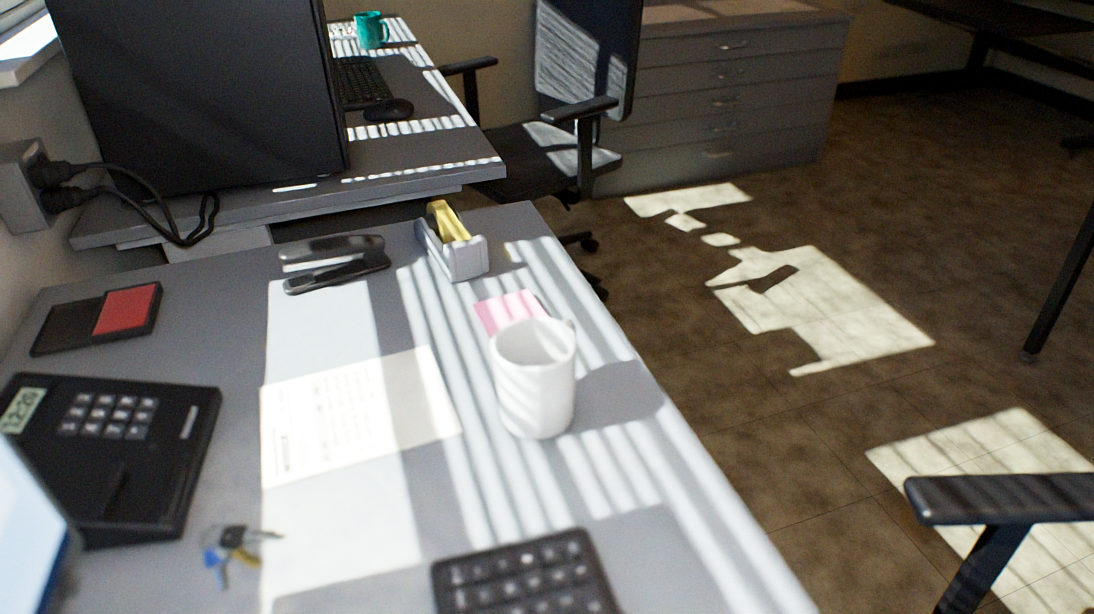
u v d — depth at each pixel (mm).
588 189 1829
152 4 945
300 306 849
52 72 1100
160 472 589
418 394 705
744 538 553
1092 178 2838
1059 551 1334
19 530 359
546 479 611
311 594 518
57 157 1063
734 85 2605
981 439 1601
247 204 1099
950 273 2220
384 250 908
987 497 661
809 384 1785
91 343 785
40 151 895
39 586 367
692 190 2779
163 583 526
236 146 1088
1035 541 1357
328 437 656
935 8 2889
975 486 673
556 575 506
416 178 1165
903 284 2171
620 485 603
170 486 569
